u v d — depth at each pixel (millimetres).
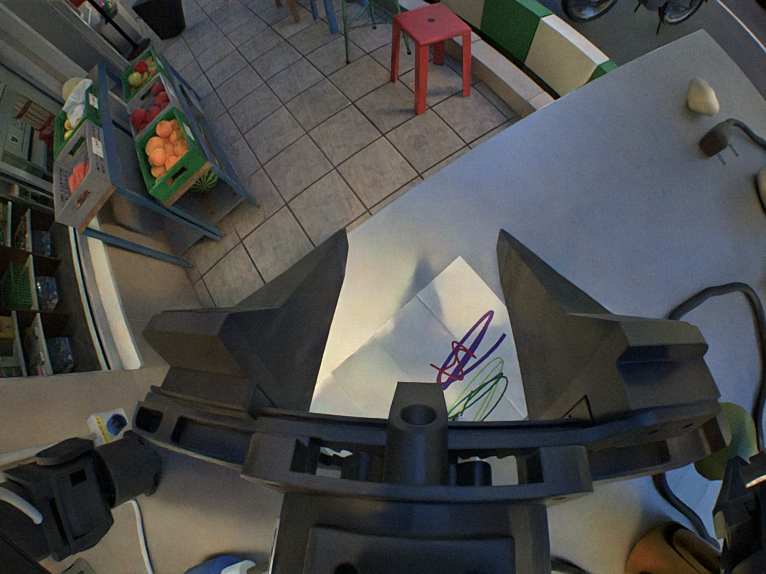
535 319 89
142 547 214
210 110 1529
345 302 224
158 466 224
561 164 219
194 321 57
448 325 215
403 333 218
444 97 1382
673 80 215
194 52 1639
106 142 747
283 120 1455
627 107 218
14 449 288
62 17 884
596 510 189
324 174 1396
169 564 216
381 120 1398
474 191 223
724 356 187
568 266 211
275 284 89
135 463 200
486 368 210
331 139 1413
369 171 1374
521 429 64
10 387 340
